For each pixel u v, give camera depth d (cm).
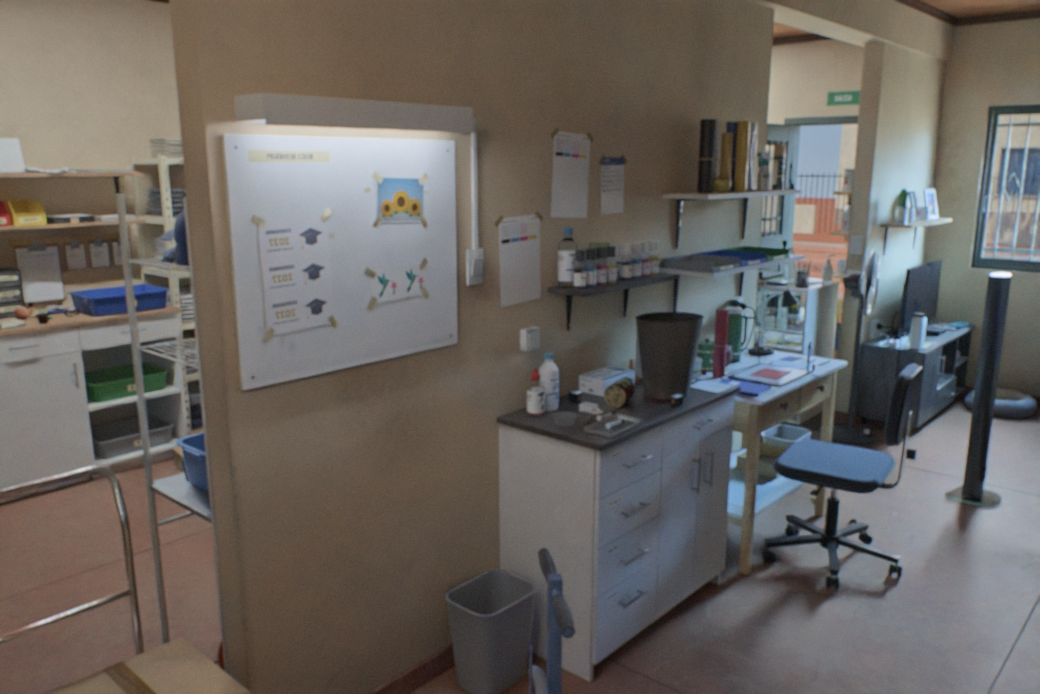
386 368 245.8
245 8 196.9
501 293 278.7
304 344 221.4
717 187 346.1
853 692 272.6
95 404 454.2
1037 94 560.3
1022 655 293.0
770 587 340.4
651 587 296.7
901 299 594.6
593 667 286.4
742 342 395.8
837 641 301.8
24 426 423.2
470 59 253.1
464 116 236.9
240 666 227.6
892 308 582.4
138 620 245.5
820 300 525.6
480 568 291.5
